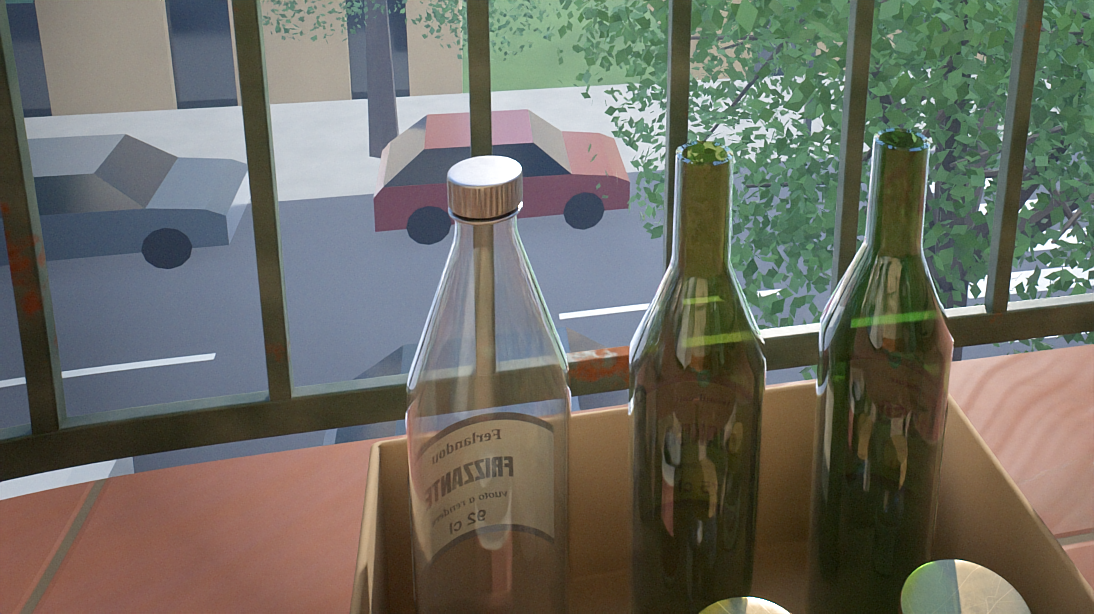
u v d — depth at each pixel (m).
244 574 0.608
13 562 0.623
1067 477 0.710
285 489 0.673
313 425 0.582
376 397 0.587
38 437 0.544
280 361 0.567
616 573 0.608
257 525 0.643
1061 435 0.752
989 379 0.814
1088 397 0.797
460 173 0.455
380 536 0.537
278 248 0.550
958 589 0.473
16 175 0.506
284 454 0.705
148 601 0.592
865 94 0.614
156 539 0.633
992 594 0.471
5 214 0.510
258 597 0.593
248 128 0.528
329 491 0.673
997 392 0.799
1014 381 0.813
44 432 0.545
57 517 0.652
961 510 0.589
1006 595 0.471
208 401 0.570
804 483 0.627
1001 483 0.543
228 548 0.626
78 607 0.592
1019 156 0.655
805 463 0.623
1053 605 0.498
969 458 0.577
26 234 0.515
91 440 0.552
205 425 0.566
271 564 0.615
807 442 0.619
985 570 0.484
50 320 0.535
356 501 0.665
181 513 0.652
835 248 0.647
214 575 0.607
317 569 0.612
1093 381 0.817
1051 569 0.498
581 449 0.580
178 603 0.590
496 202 0.447
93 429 0.551
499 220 0.450
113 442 0.555
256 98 0.524
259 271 0.550
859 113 0.617
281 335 0.563
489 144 0.563
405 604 0.578
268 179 0.537
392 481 0.555
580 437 0.577
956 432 0.592
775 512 0.627
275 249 0.549
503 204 0.450
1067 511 0.679
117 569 0.613
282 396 0.572
